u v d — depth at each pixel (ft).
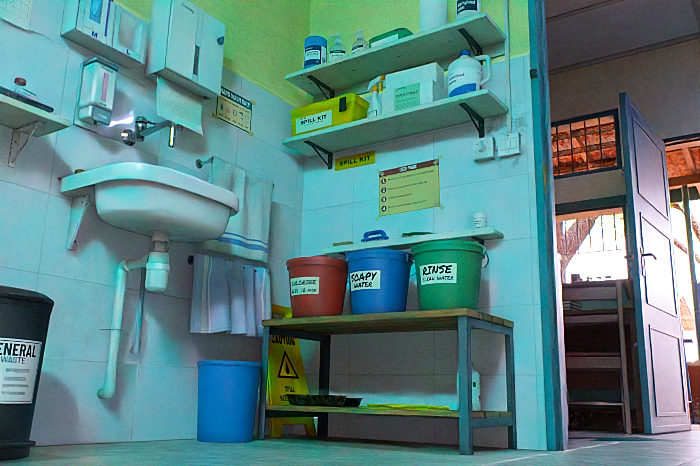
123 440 7.293
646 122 14.780
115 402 7.264
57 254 6.893
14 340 5.245
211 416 7.623
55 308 6.807
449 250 7.454
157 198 6.546
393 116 8.903
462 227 8.775
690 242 21.539
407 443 8.260
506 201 8.502
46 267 6.776
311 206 10.327
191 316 8.001
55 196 6.949
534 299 8.032
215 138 9.008
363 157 9.930
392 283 7.972
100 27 7.349
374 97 9.515
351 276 8.169
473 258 7.523
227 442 7.565
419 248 7.642
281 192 10.048
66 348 6.857
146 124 7.769
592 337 16.025
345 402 8.567
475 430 8.107
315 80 10.187
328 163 10.282
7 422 5.153
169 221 6.717
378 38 9.522
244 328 8.310
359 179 9.908
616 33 16.326
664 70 16.522
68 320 6.912
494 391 8.074
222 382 7.669
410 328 8.397
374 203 9.662
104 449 6.329
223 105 9.198
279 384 9.022
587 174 17.073
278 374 9.073
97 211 6.734
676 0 14.937
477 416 6.963
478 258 7.591
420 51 9.294
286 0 10.758
